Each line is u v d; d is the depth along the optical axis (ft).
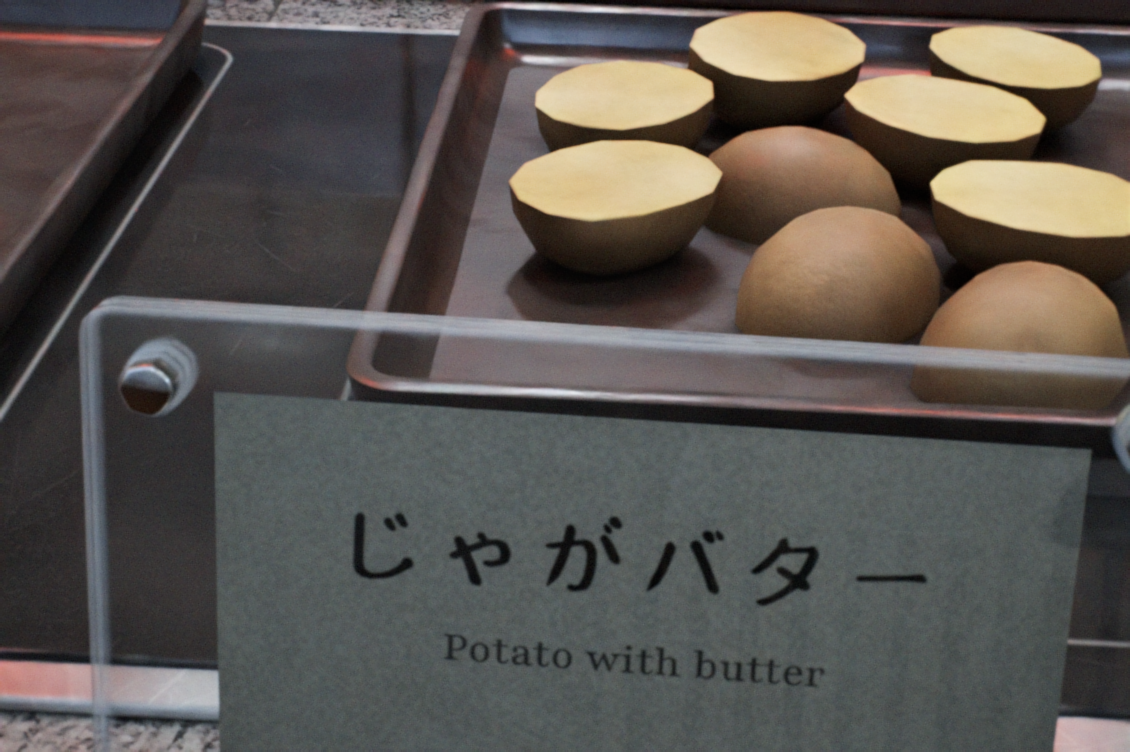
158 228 1.900
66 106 2.130
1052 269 1.621
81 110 2.120
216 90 2.243
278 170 2.037
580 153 1.840
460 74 2.078
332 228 1.911
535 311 1.716
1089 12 2.593
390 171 2.042
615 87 2.007
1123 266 1.735
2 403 1.588
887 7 2.605
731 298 1.749
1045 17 2.601
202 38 2.402
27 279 1.695
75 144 2.033
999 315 1.564
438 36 2.432
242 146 2.093
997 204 1.759
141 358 0.949
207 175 2.020
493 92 2.190
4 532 1.421
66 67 2.239
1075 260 1.713
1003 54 2.129
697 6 2.624
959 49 2.138
